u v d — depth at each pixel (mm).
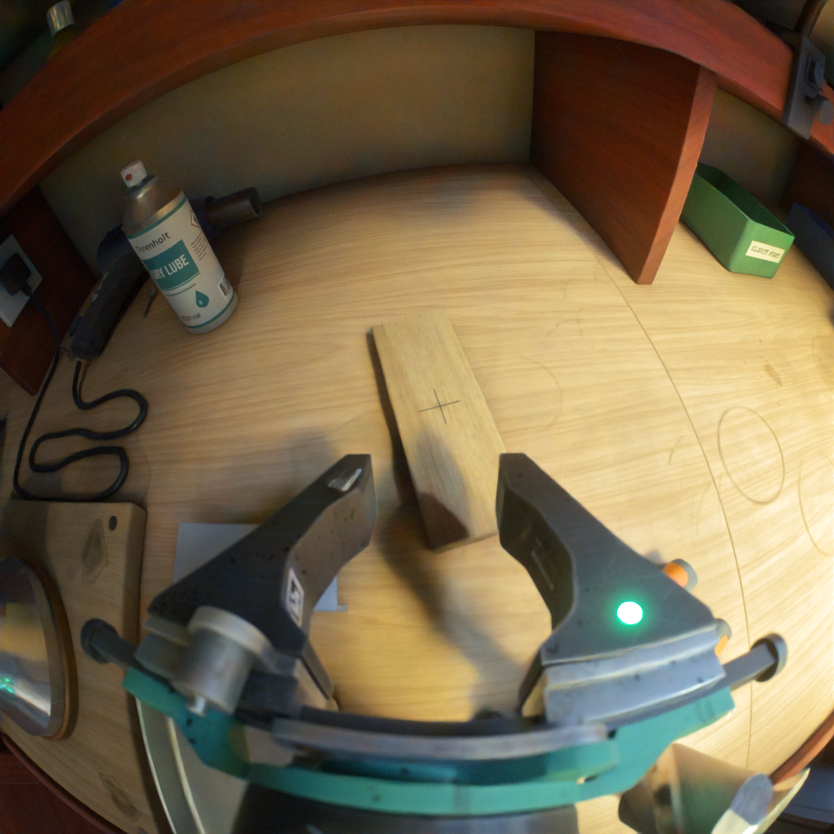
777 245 208
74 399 235
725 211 228
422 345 209
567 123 262
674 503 157
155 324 279
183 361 246
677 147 142
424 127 342
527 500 96
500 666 130
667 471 167
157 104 222
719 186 288
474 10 105
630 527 155
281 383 223
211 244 344
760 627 106
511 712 108
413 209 324
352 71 266
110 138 225
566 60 206
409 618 146
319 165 364
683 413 184
